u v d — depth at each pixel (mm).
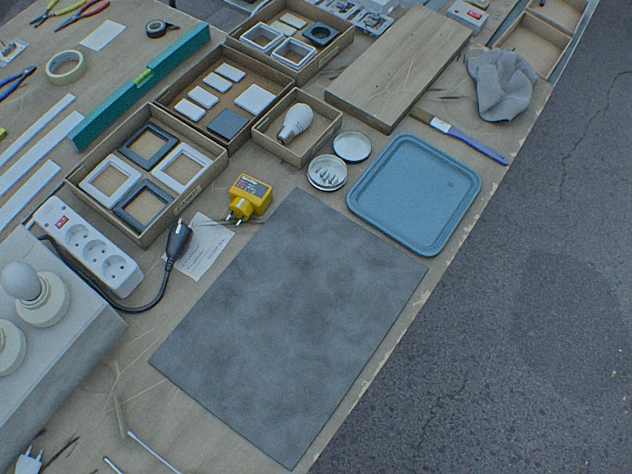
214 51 910
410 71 907
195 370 673
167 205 775
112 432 633
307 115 828
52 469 604
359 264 752
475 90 932
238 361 681
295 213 788
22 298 539
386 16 990
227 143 845
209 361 680
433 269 757
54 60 1013
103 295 711
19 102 982
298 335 701
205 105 873
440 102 912
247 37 942
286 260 751
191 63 1034
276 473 620
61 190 800
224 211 790
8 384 557
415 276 746
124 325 686
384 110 859
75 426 633
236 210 763
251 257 752
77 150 908
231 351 687
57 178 894
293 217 784
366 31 979
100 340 648
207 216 785
